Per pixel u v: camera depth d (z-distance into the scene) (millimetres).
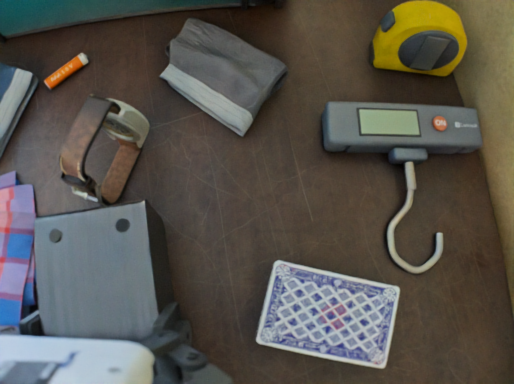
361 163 299
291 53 330
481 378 248
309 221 284
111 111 238
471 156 304
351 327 245
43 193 286
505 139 306
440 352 254
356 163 299
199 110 310
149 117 308
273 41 334
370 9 351
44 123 305
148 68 323
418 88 323
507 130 302
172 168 294
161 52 328
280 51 331
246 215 284
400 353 254
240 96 292
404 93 321
